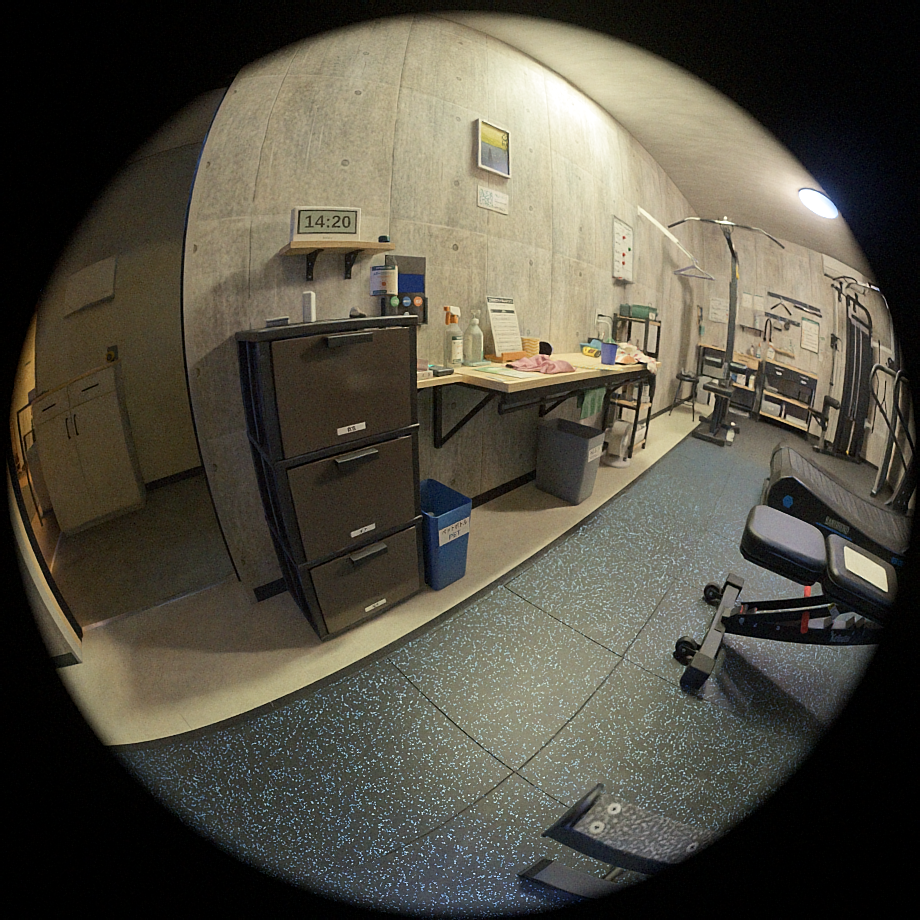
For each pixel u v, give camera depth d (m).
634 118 1.520
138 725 0.489
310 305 0.711
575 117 1.382
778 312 3.211
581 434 1.893
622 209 1.974
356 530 0.954
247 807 0.426
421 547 1.157
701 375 4.386
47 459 0.955
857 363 2.130
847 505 1.163
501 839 0.458
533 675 0.923
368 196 0.945
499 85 1.001
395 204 1.019
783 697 0.612
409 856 0.404
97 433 1.249
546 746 0.703
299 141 0.699
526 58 0.967
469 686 0.893
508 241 1.409
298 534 0.841
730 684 0.756
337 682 0.873
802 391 3.259
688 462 2.368
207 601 1.078
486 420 1.669
